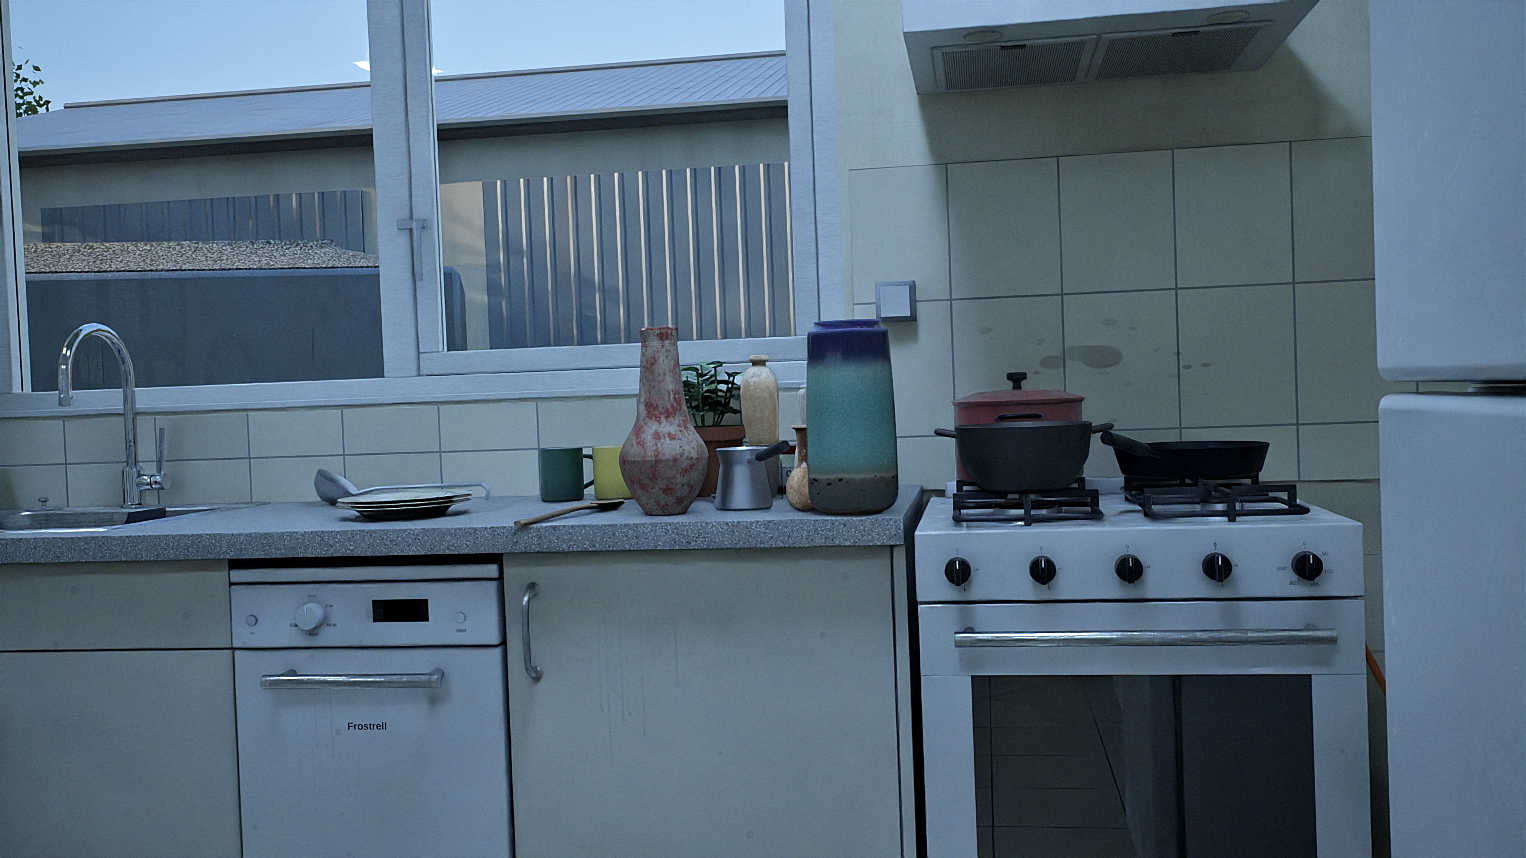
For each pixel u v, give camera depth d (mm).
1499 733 833
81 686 2217
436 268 2772
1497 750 837
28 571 2225
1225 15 2053
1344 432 2452
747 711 2050
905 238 2560
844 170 2581
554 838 2104
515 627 2102
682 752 2068
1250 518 1975
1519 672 797
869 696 2021
